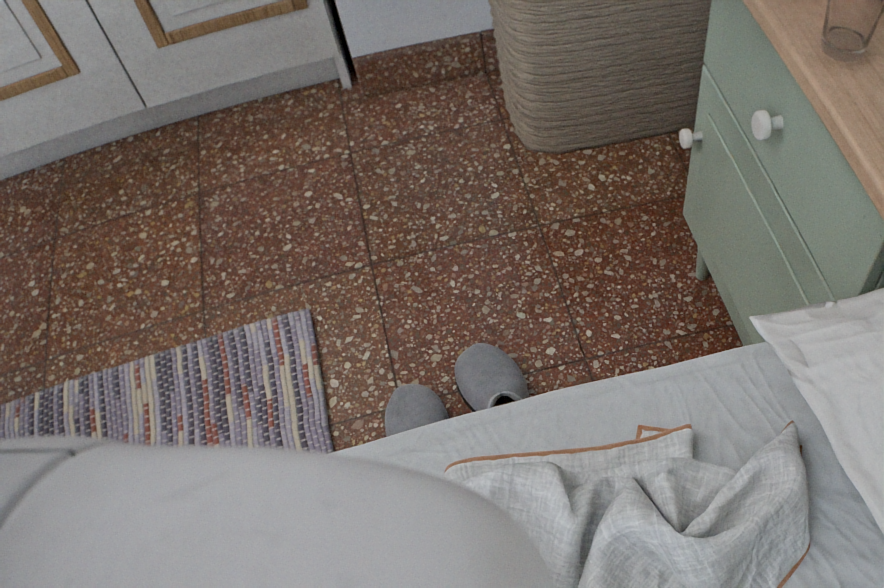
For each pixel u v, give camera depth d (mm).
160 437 1067
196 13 1099
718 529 476
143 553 79
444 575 85
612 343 1167
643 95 1238
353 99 1352
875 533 508
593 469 515
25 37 1002
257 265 1196
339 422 1096
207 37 1146
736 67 772
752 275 902
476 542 90
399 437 539
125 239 1211
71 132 1196
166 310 1158
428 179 1278
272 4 1133
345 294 1180
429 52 1306
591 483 475
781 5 651
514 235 1238
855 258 666
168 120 1313
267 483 86
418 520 87
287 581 78
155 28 1087
